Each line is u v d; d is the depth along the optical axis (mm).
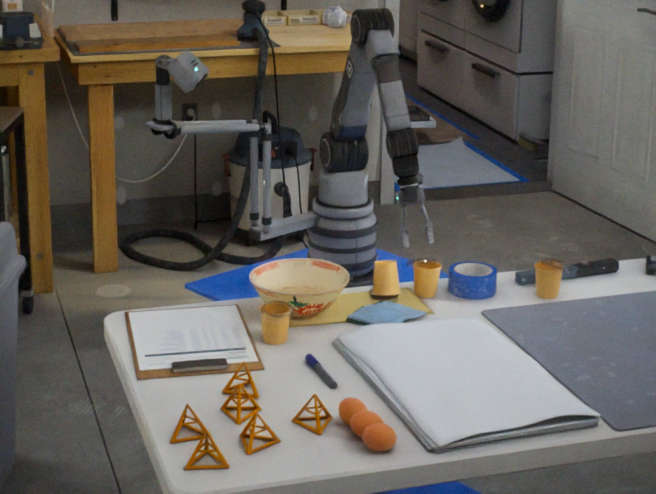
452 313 2696
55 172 5401
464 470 2123
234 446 2137
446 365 2400
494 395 2283
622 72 5508
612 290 2833
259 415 2132
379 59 2803
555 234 5512
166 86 2733
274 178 5195
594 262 2919
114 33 5024
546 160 6443
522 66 6822
